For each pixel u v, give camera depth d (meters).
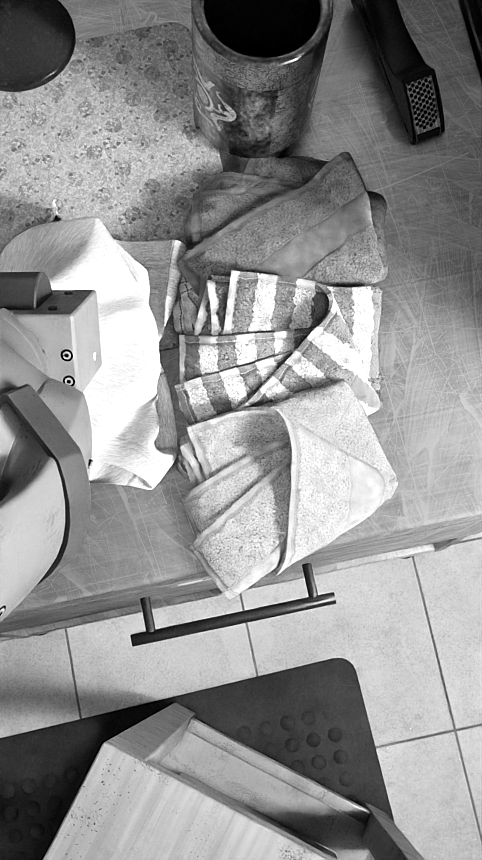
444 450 0.903
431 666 1.742
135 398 0.882
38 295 0.696
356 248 0.871
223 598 1.770
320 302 0.850
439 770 1.708
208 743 1.567
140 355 0.871
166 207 0.949
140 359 0.872
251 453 0.868
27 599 0.881
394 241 0.944
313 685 1.731
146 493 0.899
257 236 0.882
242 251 0.882
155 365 0.877
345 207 0.886
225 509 0.867
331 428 0.866
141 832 0.889
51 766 1.709
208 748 1.565
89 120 0.968
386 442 0.905
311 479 0.842
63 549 0.522
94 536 0.891
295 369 0.866
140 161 0.959
